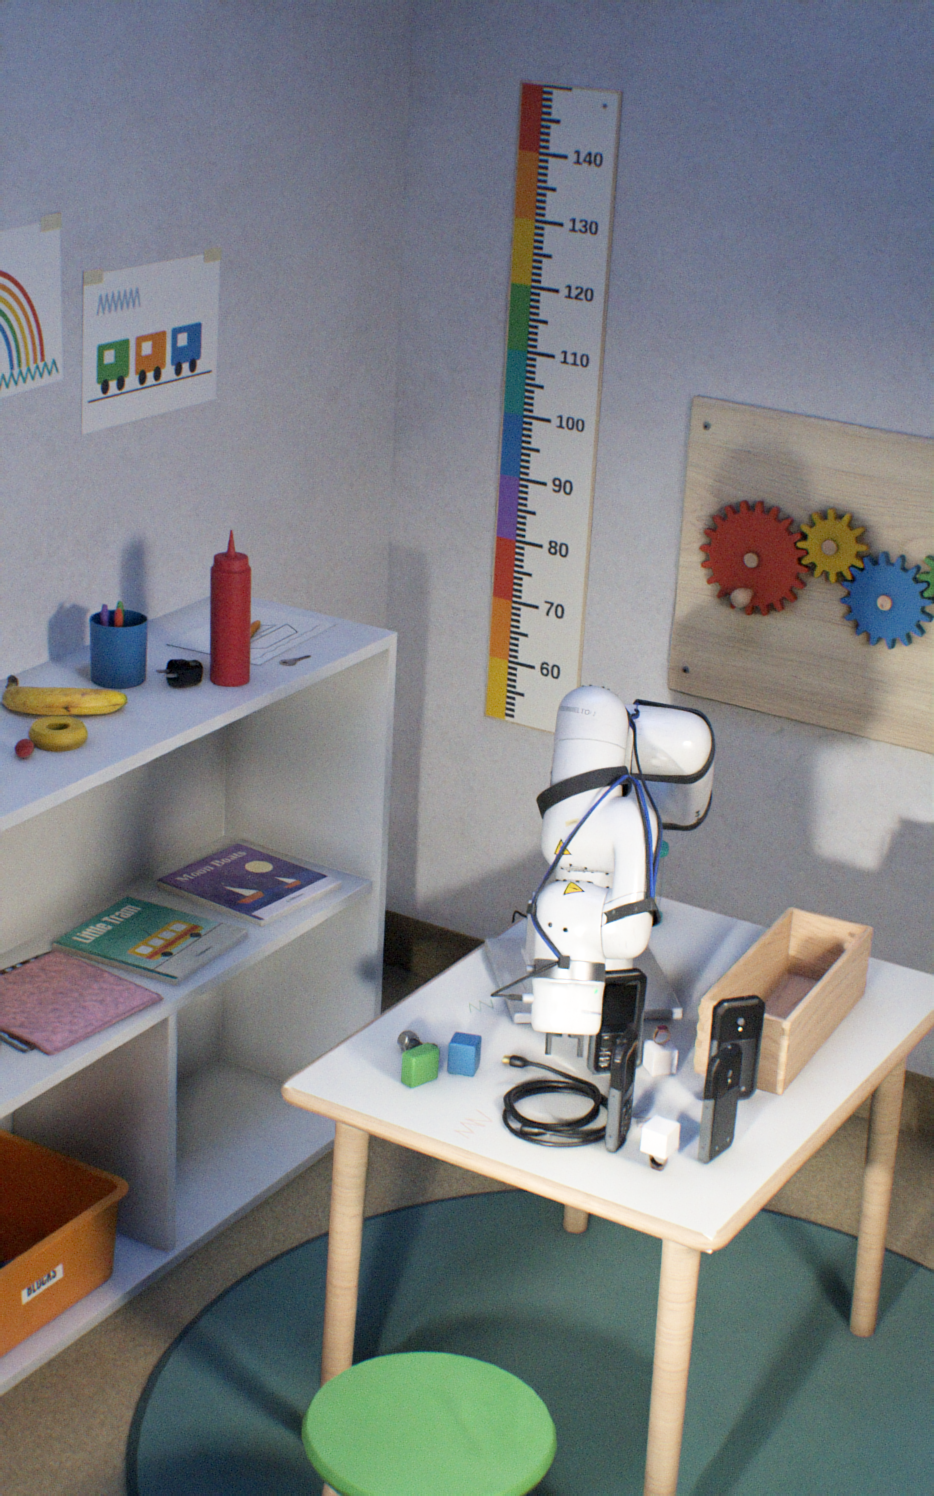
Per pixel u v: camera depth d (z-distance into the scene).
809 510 3.581
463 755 4.052
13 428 3.141
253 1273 3.349
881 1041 2.967
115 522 3.369
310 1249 3.411
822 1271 3.420
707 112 3.506
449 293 3.816
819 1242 3.489
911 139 3.360
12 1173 3.364
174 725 3.112
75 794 2.928
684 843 3.877
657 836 2.652
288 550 3.756
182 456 3.467
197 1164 3.582
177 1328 3.230
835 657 3.627
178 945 3.360
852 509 3.545
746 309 3.563
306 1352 3.186
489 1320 3.273
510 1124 2.742
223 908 3.486
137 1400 3.081
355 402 3.822
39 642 3.287
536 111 3.641
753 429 3.591
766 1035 2.814
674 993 3.061
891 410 3.490
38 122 3.046
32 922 3.383
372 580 3.988
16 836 3.309
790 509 3.597
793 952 3.100
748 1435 3.066
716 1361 3.210
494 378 3.817
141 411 3.360
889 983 3.114
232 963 3.344
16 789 2.894
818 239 3.474
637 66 3.542
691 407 3.636
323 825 3.640
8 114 2.995
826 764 3.705
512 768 4.008
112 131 3.172
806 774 3.728
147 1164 3.330
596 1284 3.365
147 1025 3.194
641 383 3.686
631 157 3.589
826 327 3.506
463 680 4.009
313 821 3.648
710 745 2.772
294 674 3.308
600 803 2.646
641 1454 3.021
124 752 3.019
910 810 3.653
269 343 3.587
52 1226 3.347
